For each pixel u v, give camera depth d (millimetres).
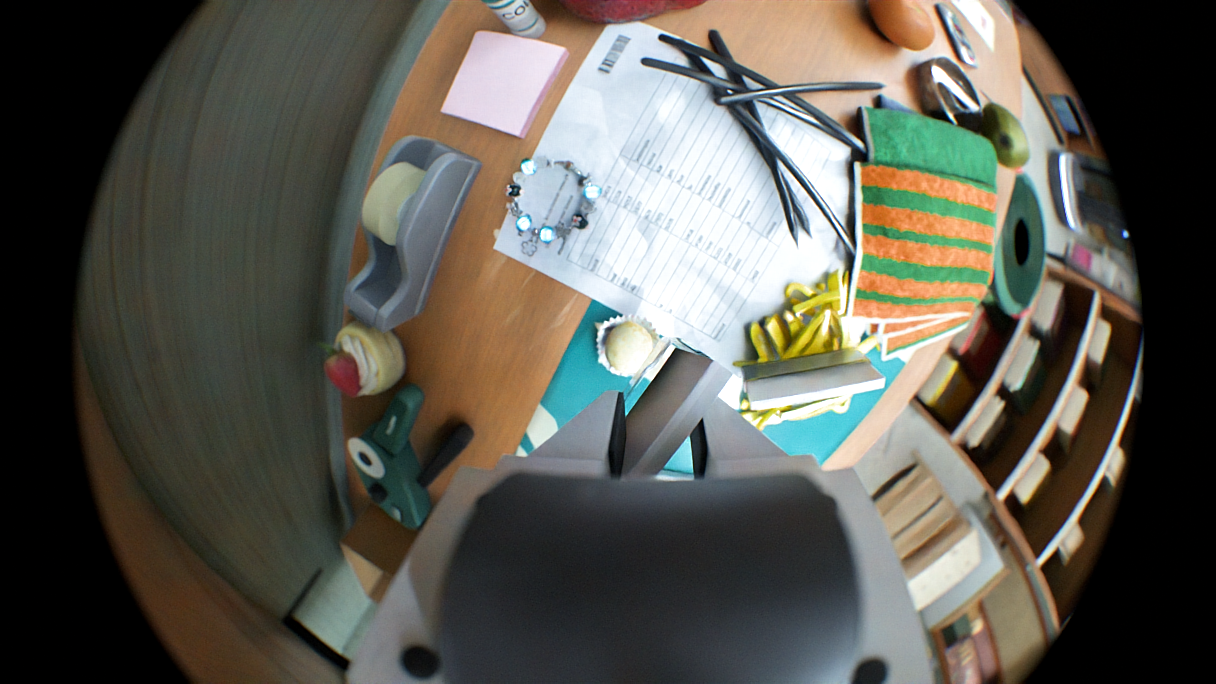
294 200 176
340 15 93
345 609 556
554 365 280
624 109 194
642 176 212
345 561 522
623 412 123
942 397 908
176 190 54
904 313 197
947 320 201
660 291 243
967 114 119
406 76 206
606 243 234
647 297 246
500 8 125
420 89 196
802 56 153
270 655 64
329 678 131
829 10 124
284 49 74
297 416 287
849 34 130
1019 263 480
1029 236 366
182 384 104
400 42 167
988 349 795
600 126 201
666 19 159
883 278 190
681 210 218
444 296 268
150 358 64
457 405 314
